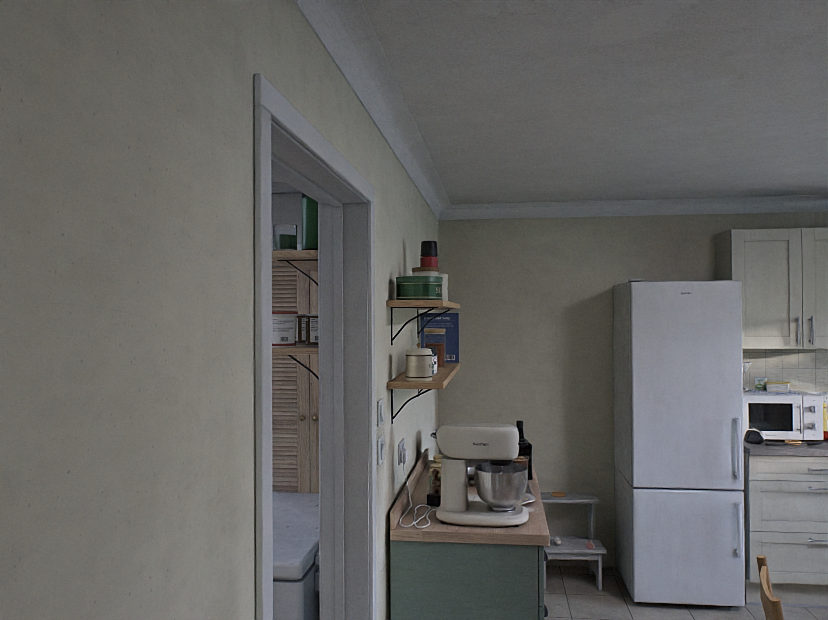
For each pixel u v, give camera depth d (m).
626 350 4.098
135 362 0.796
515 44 1.897
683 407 3.902
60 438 0.660
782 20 1.751
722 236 4.371
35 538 0.623
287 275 4.162
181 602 0.907
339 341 2.192
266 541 1.194
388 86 2.213
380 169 2.453
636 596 3.924
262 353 1.182
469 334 4.709
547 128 2.761
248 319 1.155
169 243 0.880
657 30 1.808
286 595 2.300
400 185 2.949
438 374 2.869
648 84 2.236
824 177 3.798
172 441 0.885
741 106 2.480
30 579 0.616
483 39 1.862
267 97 1.215
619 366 4.342
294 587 2.298
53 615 0.648
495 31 1.809
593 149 3.119
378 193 2.409
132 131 0.793
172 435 0.885
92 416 0.712
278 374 4.151
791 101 2.424
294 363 4.149
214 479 1.014
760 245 4.189
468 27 1.783
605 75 2.149
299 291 4.136
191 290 0.942
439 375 2.822
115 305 0.755
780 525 3.909
